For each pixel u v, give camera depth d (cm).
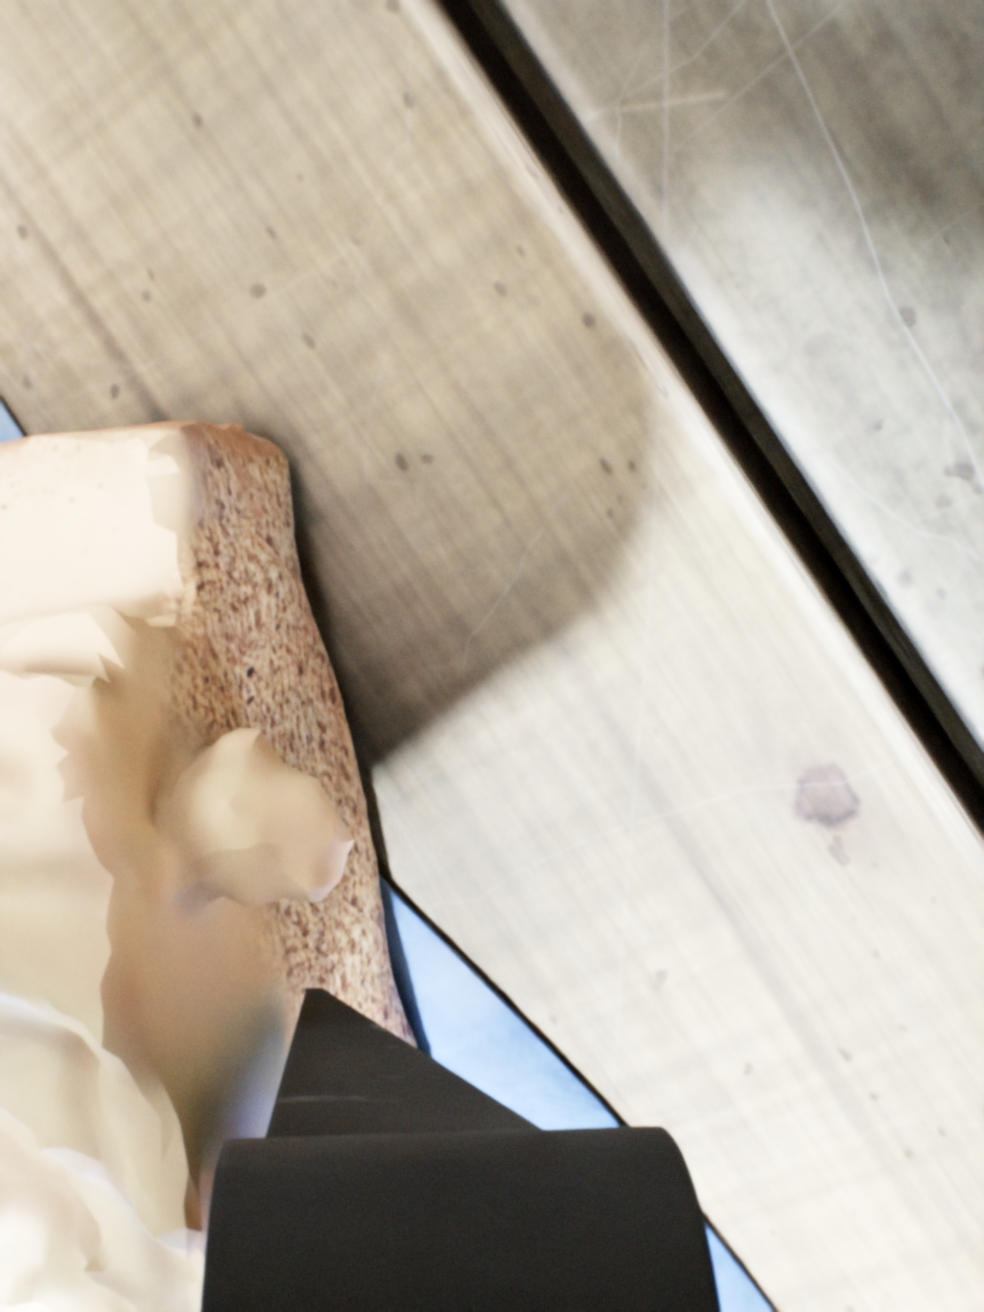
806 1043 14.1
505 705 13.7
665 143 11.8
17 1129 11.0
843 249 11.7
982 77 11.0
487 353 12.7
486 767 14.0
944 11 10.9
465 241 12.4
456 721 13.9
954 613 12.4
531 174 12.2
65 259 13.5
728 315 12.1
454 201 12.4
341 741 13.6
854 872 13.4
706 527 12.7
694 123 11.7
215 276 13.1
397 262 12.6
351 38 12.1
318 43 12.2
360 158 12.4
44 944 9.1
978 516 12.1
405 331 12.8
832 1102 14.2
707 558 12.8
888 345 11.8
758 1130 14.5
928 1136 14.0
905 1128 14.1
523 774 13.9
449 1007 14.8
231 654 11.7
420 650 13.8
